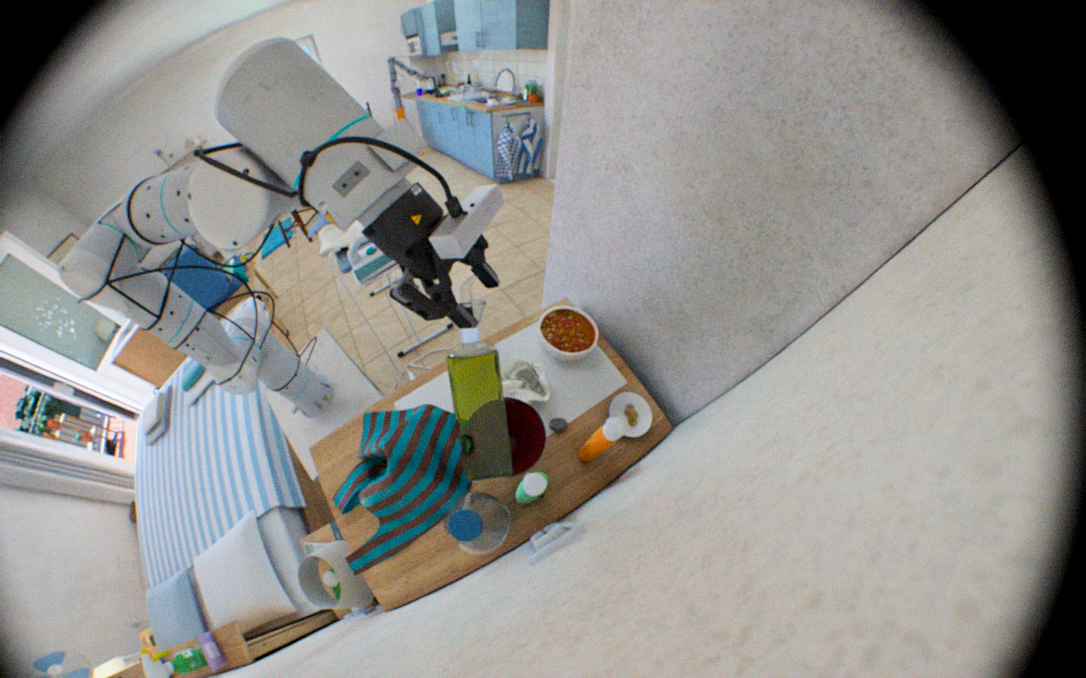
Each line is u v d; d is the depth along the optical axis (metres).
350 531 0.567
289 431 0.811
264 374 0.585
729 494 0.131
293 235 2.329
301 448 0.791
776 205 0.202
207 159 0.090
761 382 0.289
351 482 0.574
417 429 0.599
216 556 0.674
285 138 0.109
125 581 0.683
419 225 0.222
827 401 0.099
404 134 0.147
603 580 0.153
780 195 0.188
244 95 0.068
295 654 0.332
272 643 0.437
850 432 0.064
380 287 1.899
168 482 0.871
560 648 0.100
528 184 2.399
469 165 2.563
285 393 0.682
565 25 0.876
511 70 1.521
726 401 0.402
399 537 0.565
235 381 0.453
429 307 0.273
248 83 0.063
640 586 0.115
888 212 0.083
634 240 0.486
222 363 0.409
